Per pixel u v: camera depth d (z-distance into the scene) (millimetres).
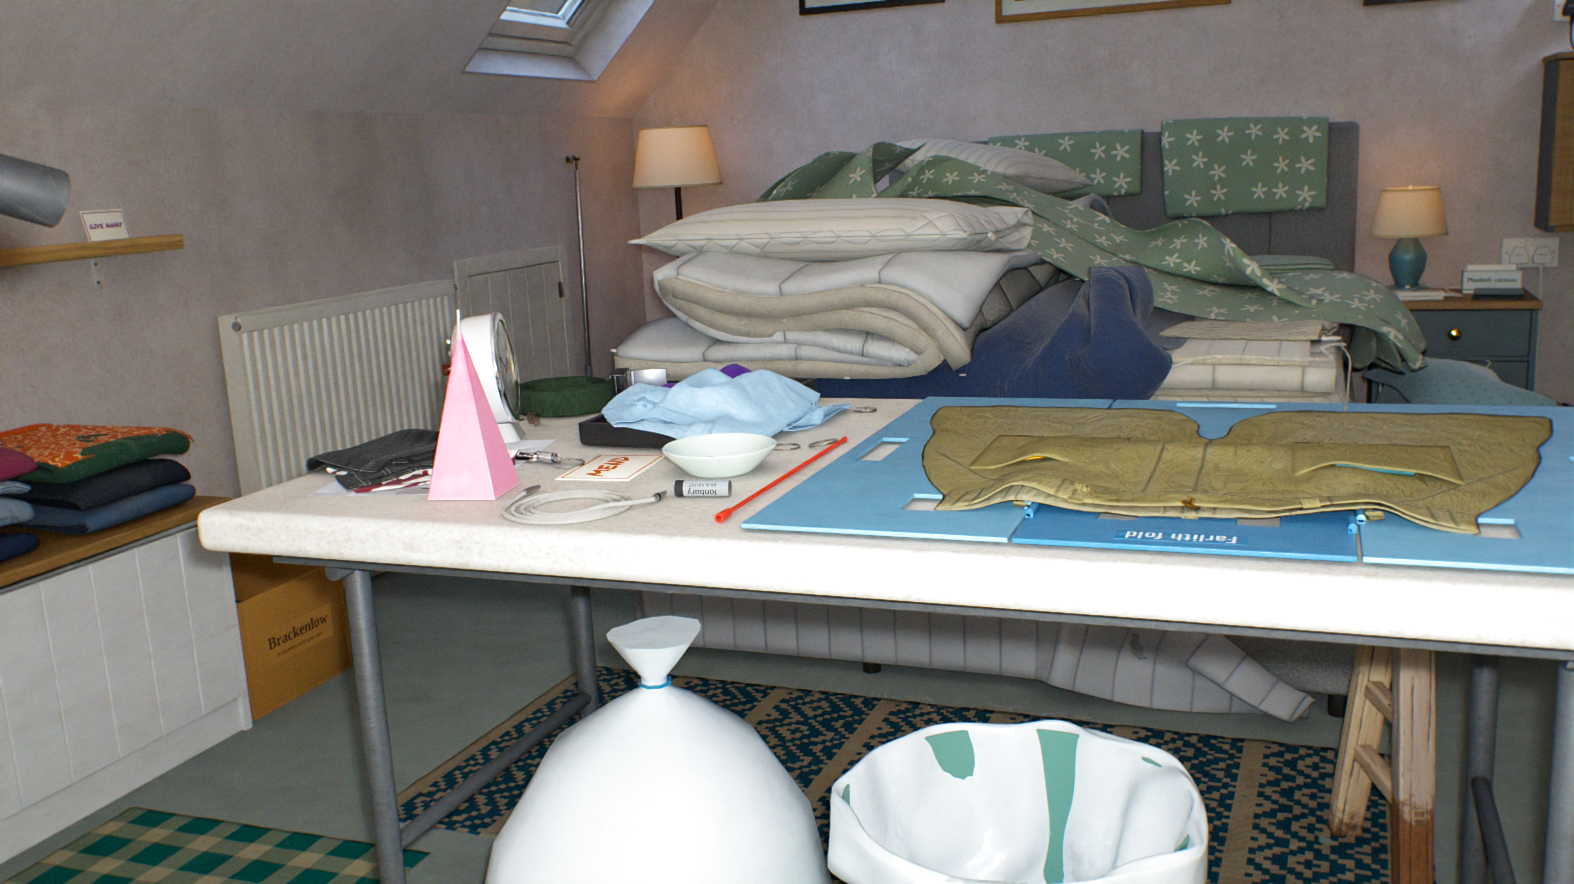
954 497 1088
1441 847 1967
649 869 1331
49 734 2203
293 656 2757
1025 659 2601
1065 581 941
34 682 2174
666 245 2787
